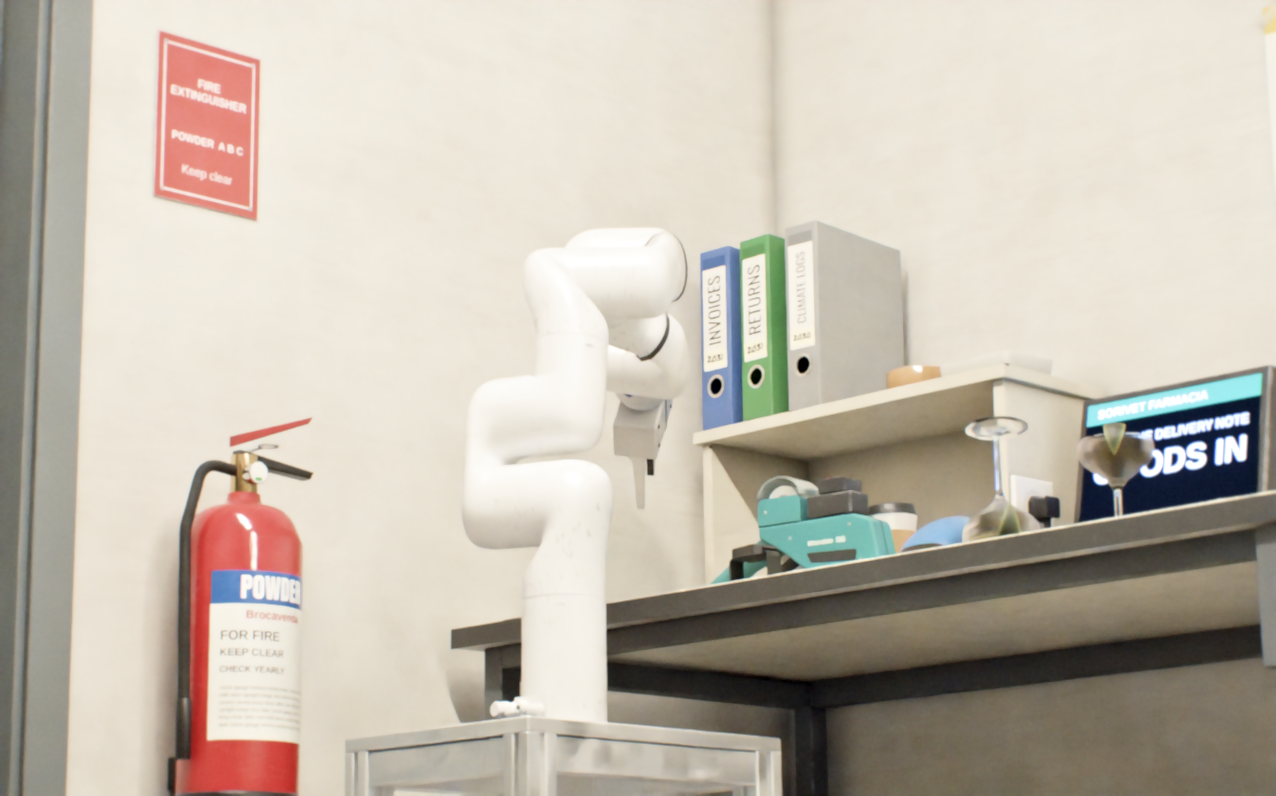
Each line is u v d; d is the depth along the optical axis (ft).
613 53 12.816
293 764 10.119
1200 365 11.468
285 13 11.390
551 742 8.787
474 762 8.906
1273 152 11.337
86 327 10.406
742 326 12.436
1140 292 11.756
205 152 10.949
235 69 11.132
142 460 10.492
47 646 10.003
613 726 9.002
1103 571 9.003
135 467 10.463
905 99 12.948
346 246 11.421
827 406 11.964
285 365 11.079
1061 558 9.147
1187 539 8.776
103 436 10.380
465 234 11.929
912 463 12.506
